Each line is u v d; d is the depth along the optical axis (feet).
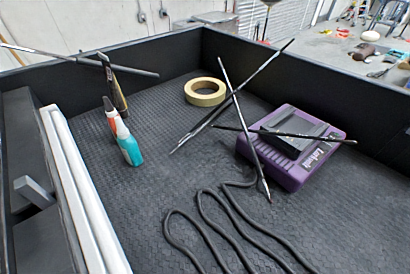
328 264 0.778
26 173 0.732
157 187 1.046
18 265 0.514
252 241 0.826
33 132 0.902
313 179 1.067
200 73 2.015
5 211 0.600
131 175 1.104
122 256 0.624
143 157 1.200
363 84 1.043
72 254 0.532
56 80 1.313
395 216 0.914
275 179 1.028
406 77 11.615
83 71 1.389
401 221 0.896
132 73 1.557
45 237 0.565
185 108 1.568
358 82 1.056
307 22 18.262
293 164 0.967
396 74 11.905
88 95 1.502
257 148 1.055
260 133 1.043
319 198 0.985
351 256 0.797
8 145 0.842
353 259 0.790
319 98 1.263
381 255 0.798
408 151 1.021
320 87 1.227
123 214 0.939
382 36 17.117
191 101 1.599
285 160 0.988
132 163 1.117
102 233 0.632
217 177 1.087
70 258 0.525
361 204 0.959
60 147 0.907
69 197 0.717
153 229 0.886
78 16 7.351
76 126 1.425
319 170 1.110
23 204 0.641
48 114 1.095
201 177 1.089
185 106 1.588
